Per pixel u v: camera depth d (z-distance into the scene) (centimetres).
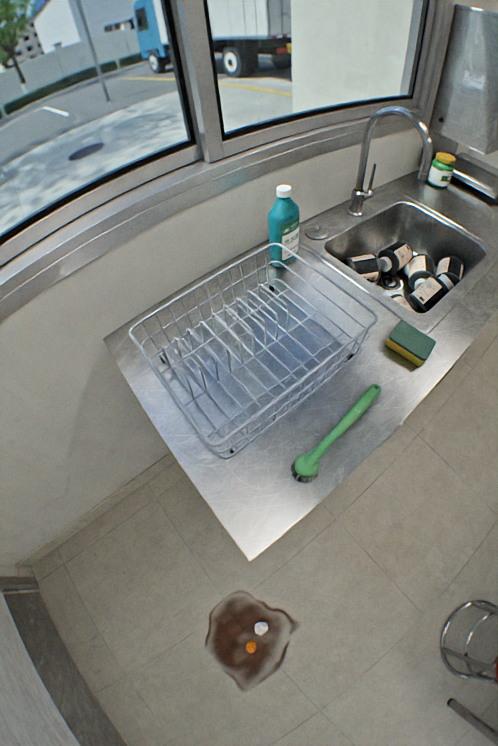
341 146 75.6
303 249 83.1
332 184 86.2
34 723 58.5
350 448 54.9
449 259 88.7
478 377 157.8
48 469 89.4
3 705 55.2
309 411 59.2
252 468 54.5
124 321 73.7
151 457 130.8
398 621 104.0
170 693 94.4
